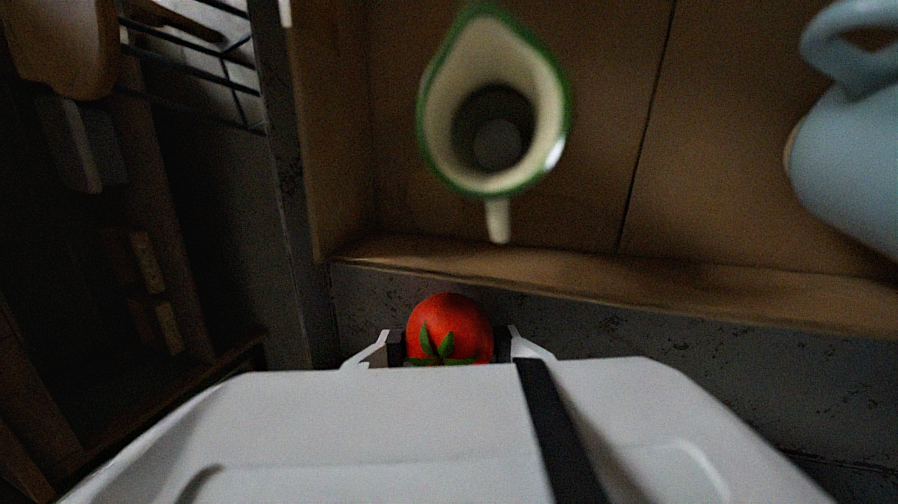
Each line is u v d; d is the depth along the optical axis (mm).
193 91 1118
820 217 83
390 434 71
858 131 63
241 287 1427
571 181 121
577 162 118
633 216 120
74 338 1075
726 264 120
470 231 141
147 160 895
